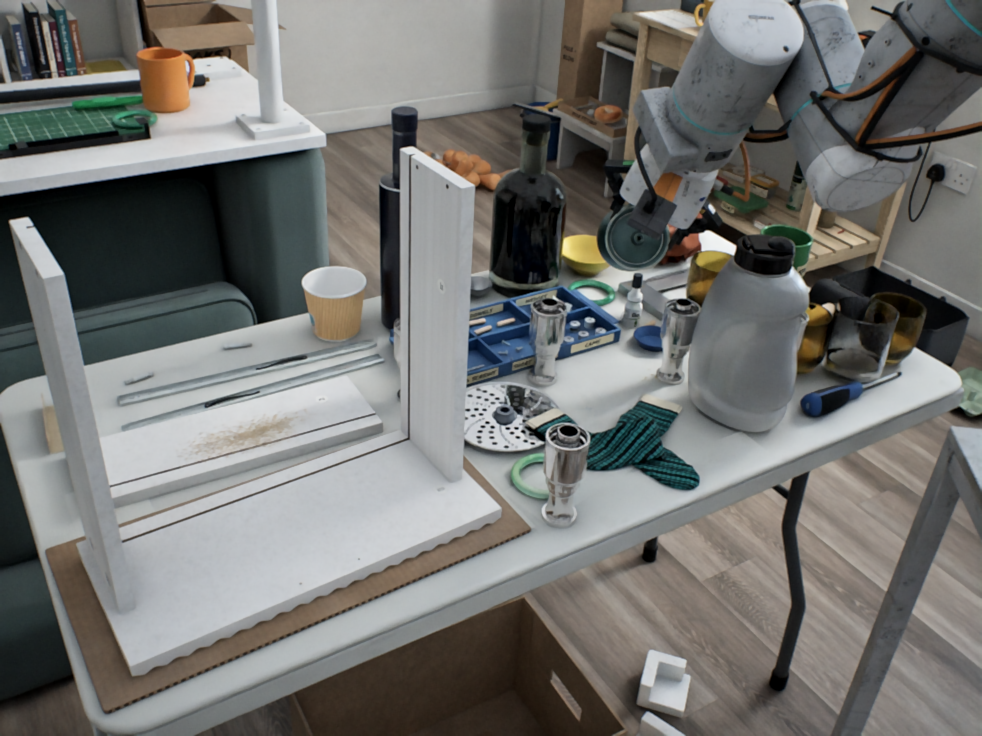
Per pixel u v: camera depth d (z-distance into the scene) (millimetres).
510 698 1727
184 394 1228
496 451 1160
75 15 3434
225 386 1247
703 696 1763
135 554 954
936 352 2675
